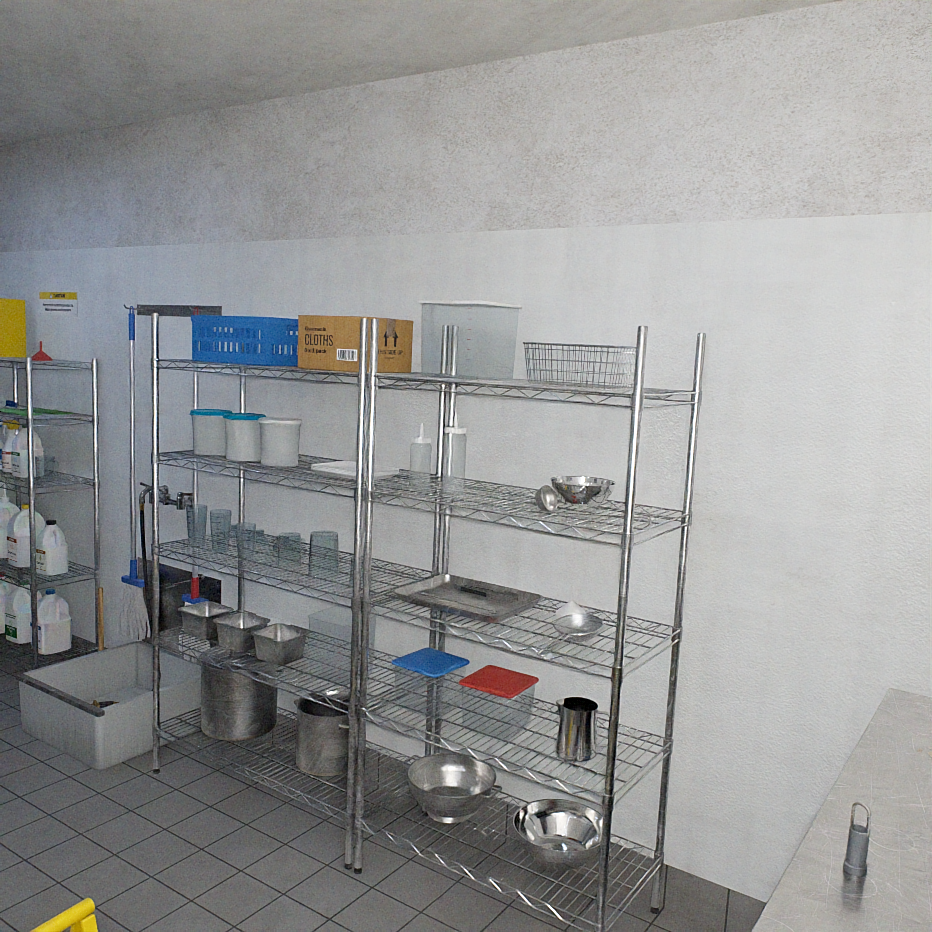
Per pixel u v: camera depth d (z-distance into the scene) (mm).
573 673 2911
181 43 2849
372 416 2691
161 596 4146
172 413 3985
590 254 2743
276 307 3548
